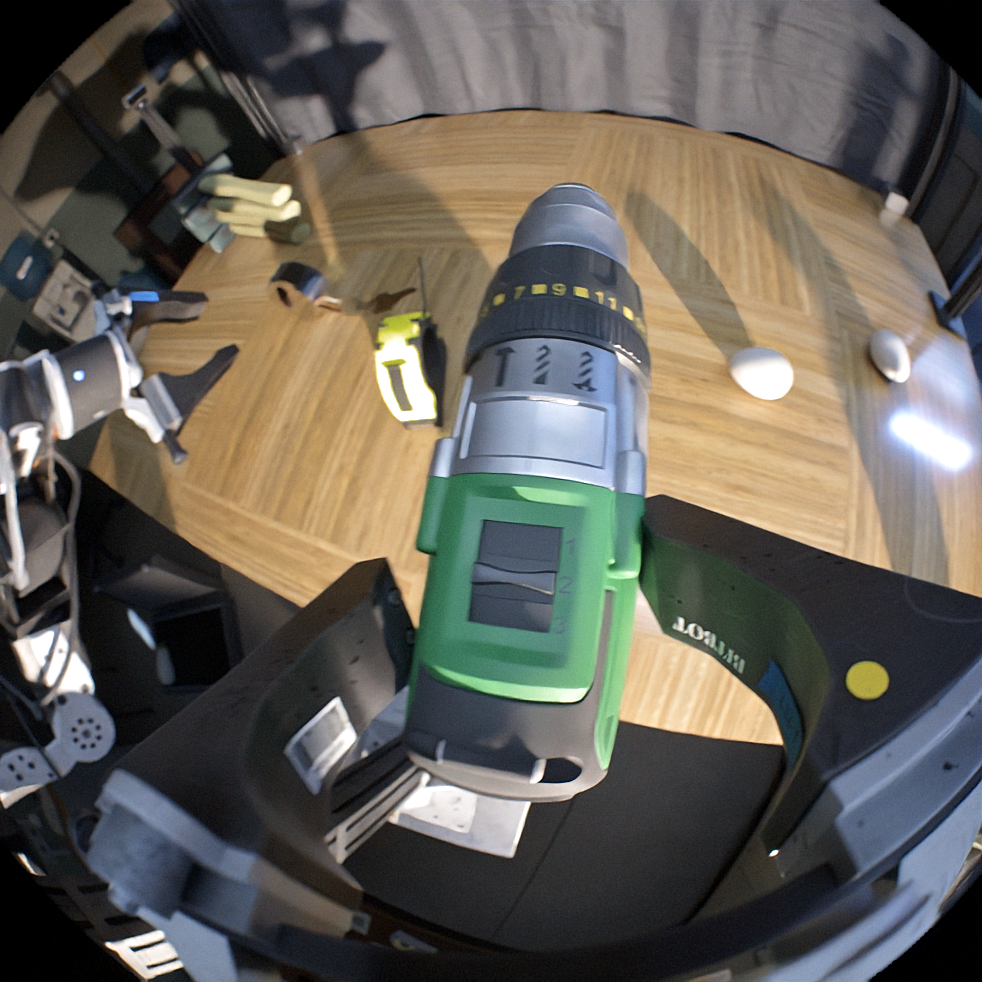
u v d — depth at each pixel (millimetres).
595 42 344
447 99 504
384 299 403
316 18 295
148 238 1421
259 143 1489
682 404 321
